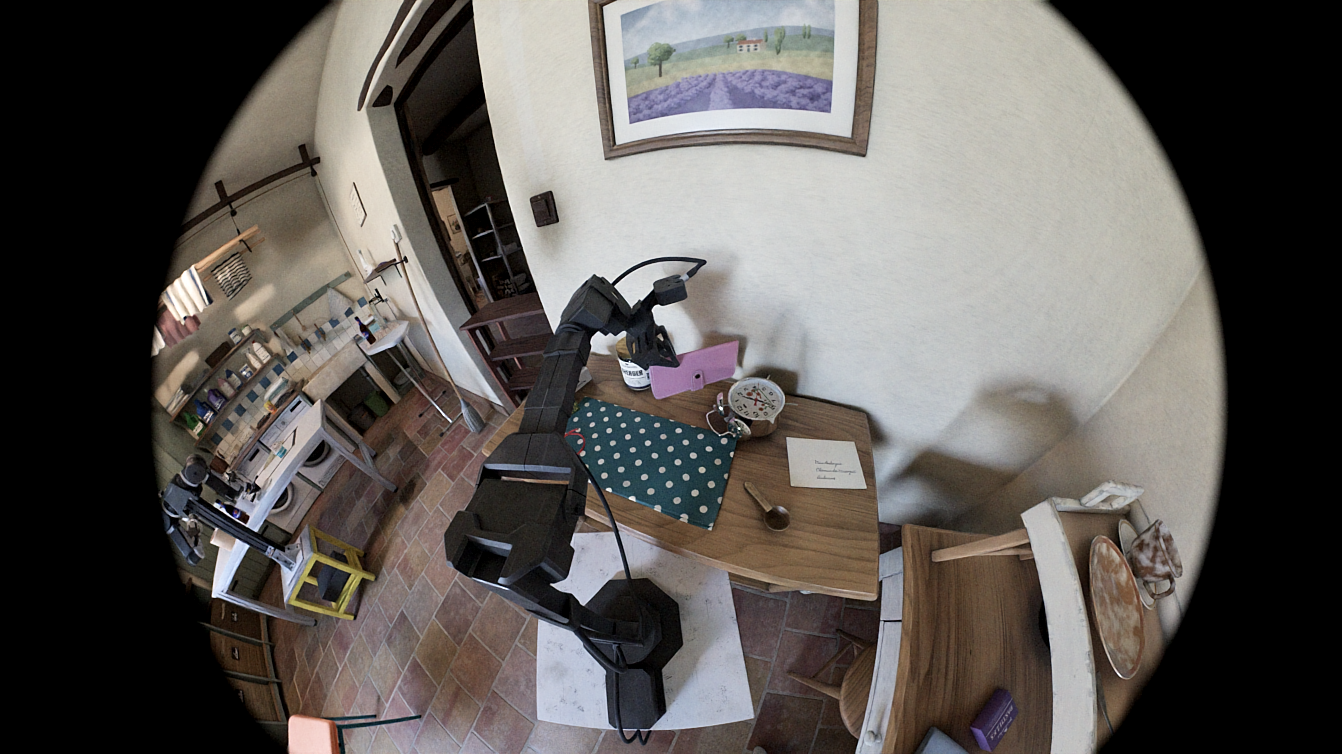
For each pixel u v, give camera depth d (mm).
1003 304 248
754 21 119
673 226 422
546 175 391
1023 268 189
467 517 135
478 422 1472
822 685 425
